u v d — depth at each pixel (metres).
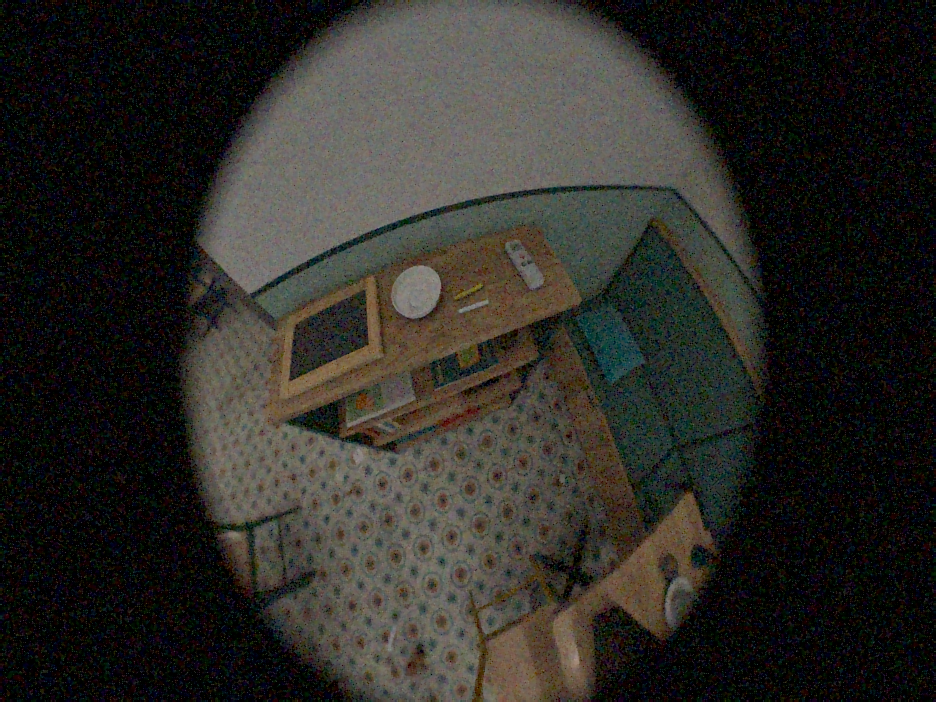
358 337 0.434
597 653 0.349
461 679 0.771
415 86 0.263
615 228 0.743
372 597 0.935
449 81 0.273
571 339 1.099
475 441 1.313
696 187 0.539
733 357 0.514
